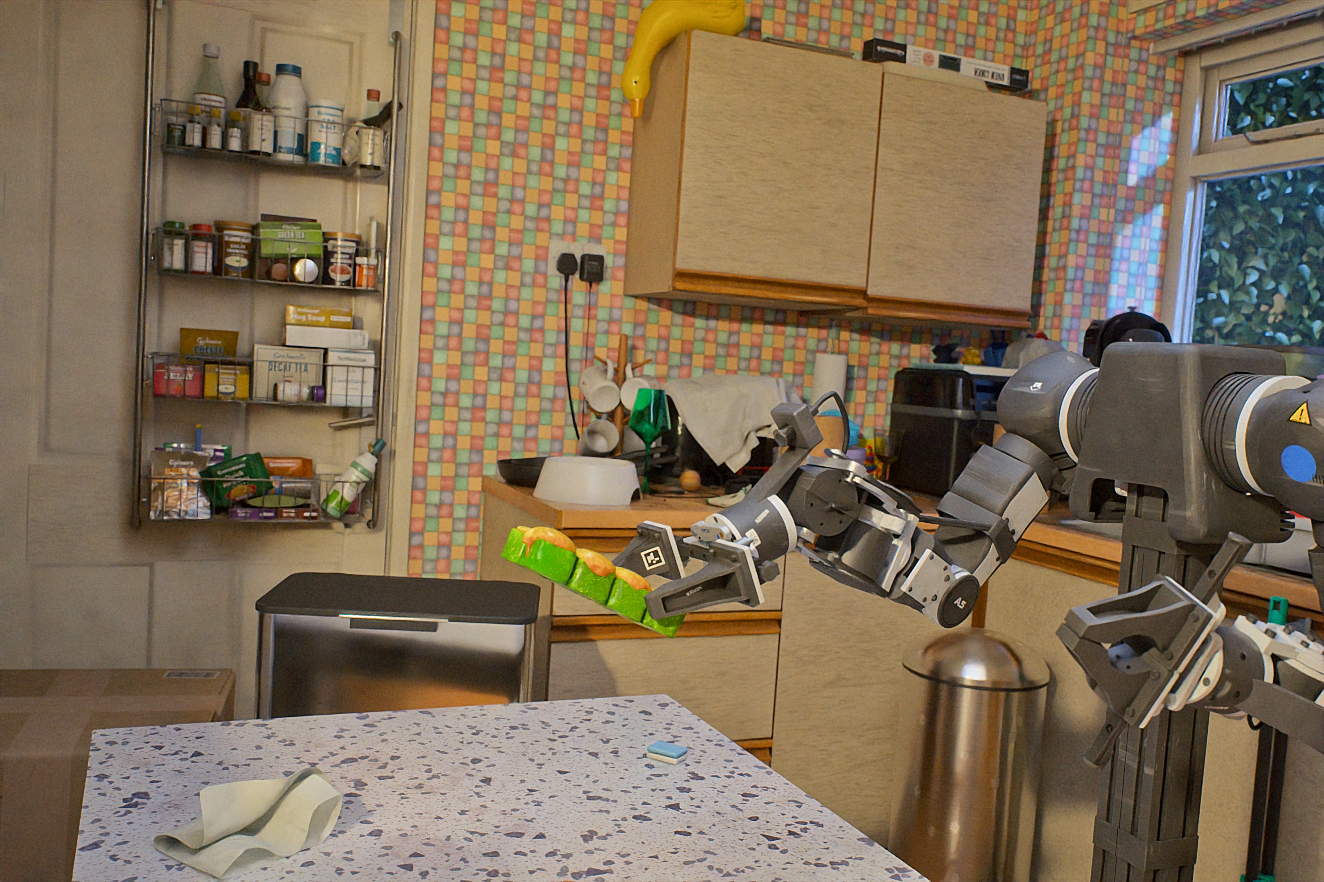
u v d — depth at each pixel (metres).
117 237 2.442
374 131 2.482
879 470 3.126
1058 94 3.163
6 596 2.420
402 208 2.669
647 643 2.363
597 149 2.827
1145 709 0.715
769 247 2.677
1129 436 1.005
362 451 2.670
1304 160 2.848
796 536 0.943
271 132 2.416
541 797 1.246
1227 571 0.709
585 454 2.763
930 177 2.829
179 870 1.023
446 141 2.684
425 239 2.687
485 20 2.693
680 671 2.398
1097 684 0.741
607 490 2.377
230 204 2.518
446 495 2.762
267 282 2.460
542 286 2.805
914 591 1.055
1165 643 0.707
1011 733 2.262
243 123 2.446
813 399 3.015
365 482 2.542
